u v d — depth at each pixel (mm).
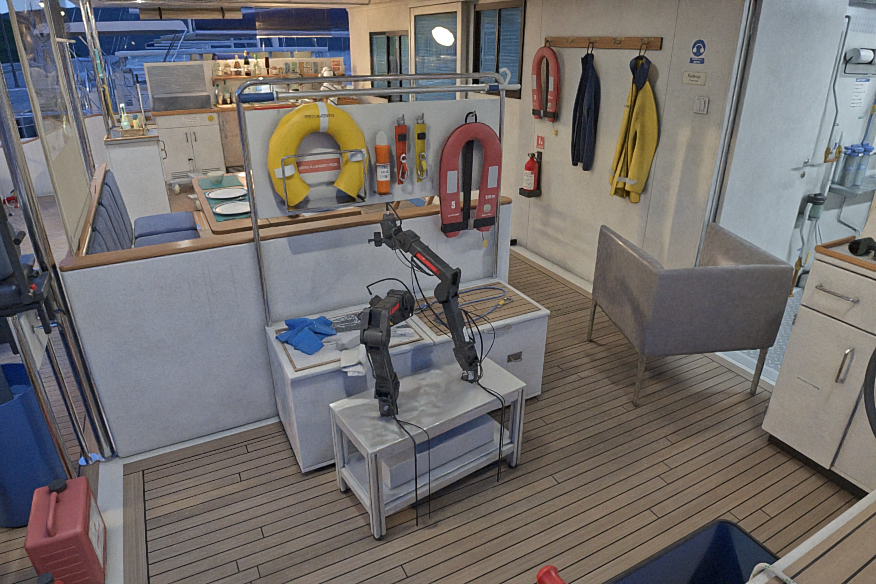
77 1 5298
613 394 2759
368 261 2504
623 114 3329
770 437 2403
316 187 2225
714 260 2824
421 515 2044
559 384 2841
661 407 2659
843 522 951
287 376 2025
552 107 3949
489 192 2565
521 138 4463
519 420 2178
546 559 1863
